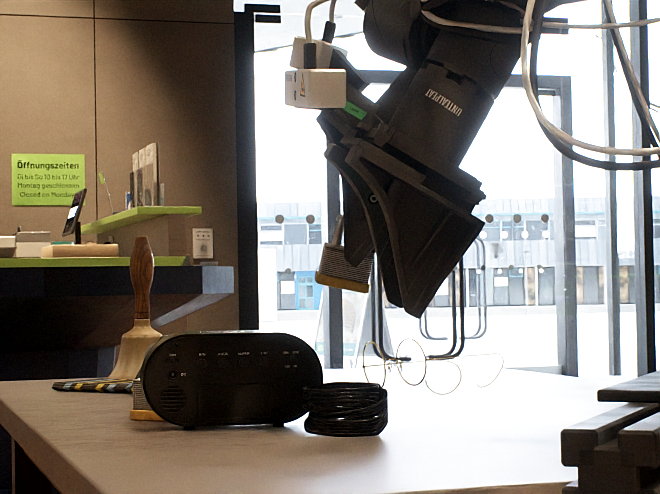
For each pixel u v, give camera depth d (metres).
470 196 0.944
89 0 8.362
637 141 9.537
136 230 4.854
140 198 4.731
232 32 8.619
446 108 0.942
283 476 0.761
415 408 1.162
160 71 8.478
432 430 0.985
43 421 1.107
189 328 8.486
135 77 8.431
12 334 2.979
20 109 8.223
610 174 12.676
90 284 2.861
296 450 0.880
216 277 3.142
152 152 4.513
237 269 8.585
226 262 8.566
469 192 0.947
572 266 12.491
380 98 1.109
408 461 0.816
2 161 8.183
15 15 8.235
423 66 0.972
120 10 8.416
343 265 1.122
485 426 1.006
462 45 0.944
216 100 8.576
